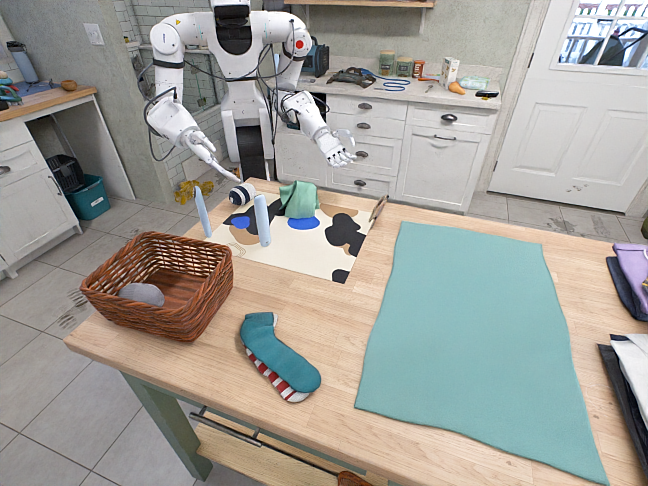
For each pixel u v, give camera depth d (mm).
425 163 2464
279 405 619
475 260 925
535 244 977
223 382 654
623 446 564
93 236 2509
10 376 1636
